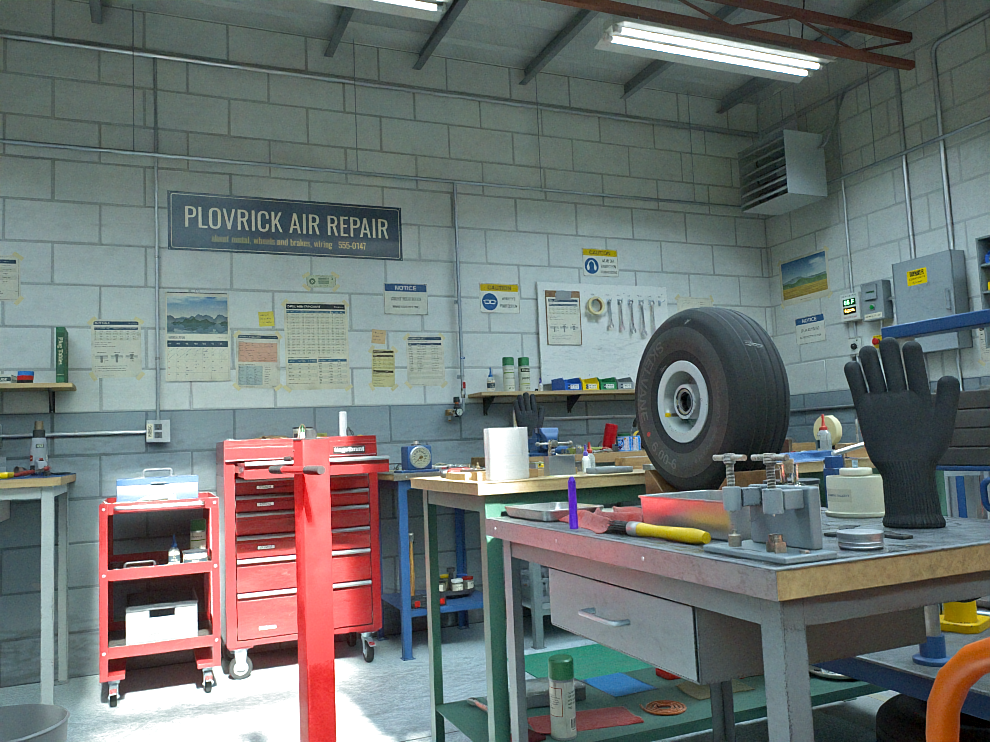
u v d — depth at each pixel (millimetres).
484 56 4706
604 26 3704
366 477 3783
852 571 1071
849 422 4849
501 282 4693
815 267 5083
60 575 3655
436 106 4641
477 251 4653
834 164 4940
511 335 4686
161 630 3433
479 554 4482
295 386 4180
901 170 4502
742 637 1270
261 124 4245
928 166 4346
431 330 4499
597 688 2457
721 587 1116
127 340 3894
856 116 4784
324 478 1897
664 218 5182
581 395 4787
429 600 2378
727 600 1156
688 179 5285
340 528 3708
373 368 4349
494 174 4742
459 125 4688
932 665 1761
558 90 4968
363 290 4371
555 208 4880
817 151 4796
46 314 3773
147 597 3746
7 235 3743
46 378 3748
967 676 898
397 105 4550
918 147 4339
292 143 4300
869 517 1548
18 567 3633
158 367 3919
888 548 1154
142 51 4028
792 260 5264
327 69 4413
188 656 3866
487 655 1971
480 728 2164
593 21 4365
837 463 2121
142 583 3821
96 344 3841
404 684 3353
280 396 4148
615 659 3570
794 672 1053
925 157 4364
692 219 5266
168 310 3975
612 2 3678
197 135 4114
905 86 4474
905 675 1753
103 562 3213
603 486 2078
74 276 3834
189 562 3379
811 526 1099
